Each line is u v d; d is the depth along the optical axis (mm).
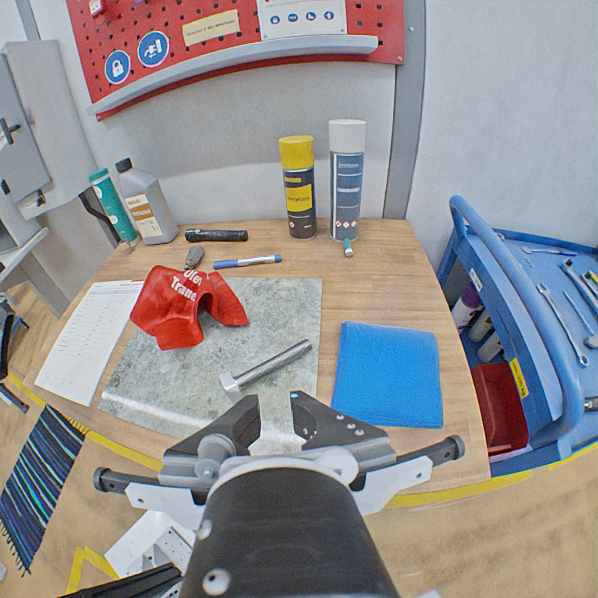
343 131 339
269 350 335
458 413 239
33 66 200
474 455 198
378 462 83
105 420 265
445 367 286
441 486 185
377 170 486
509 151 368
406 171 473
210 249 537
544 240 475
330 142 373
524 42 177
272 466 64
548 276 399
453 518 599
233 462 71
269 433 254
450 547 509
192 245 560
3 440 782
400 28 247
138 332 377
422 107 365
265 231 566
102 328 390
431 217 545
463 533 536
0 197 407
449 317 342
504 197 453
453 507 634
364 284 412
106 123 426
